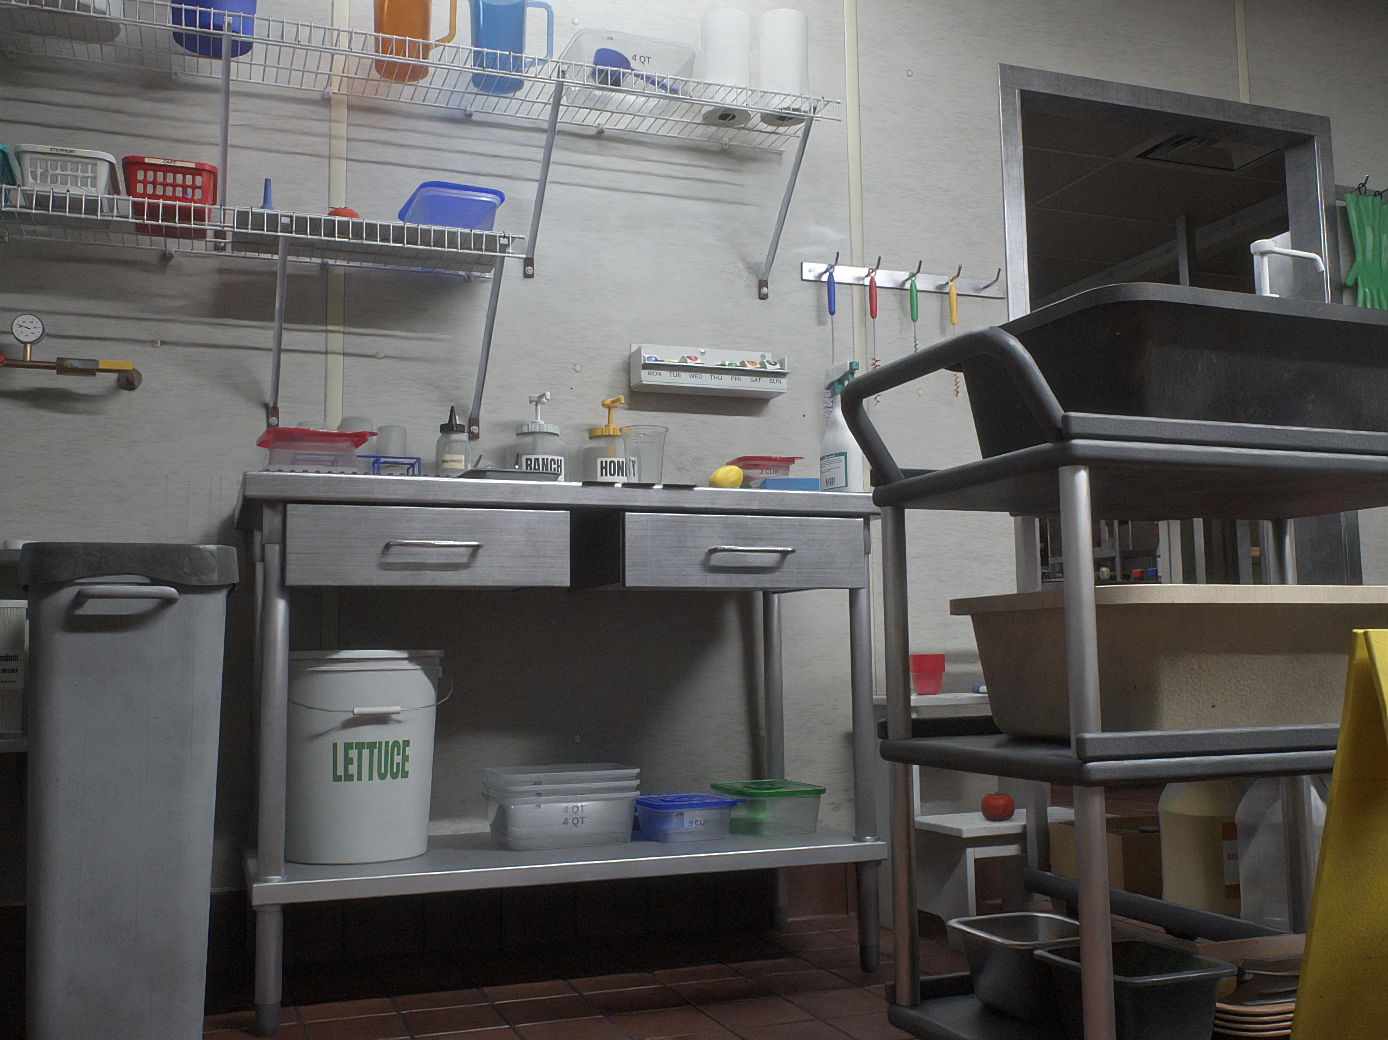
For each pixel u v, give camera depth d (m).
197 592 1.944
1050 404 1.400
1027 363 1.395
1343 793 1.294
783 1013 2.220
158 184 2.438
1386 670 1.254
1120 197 5.944
